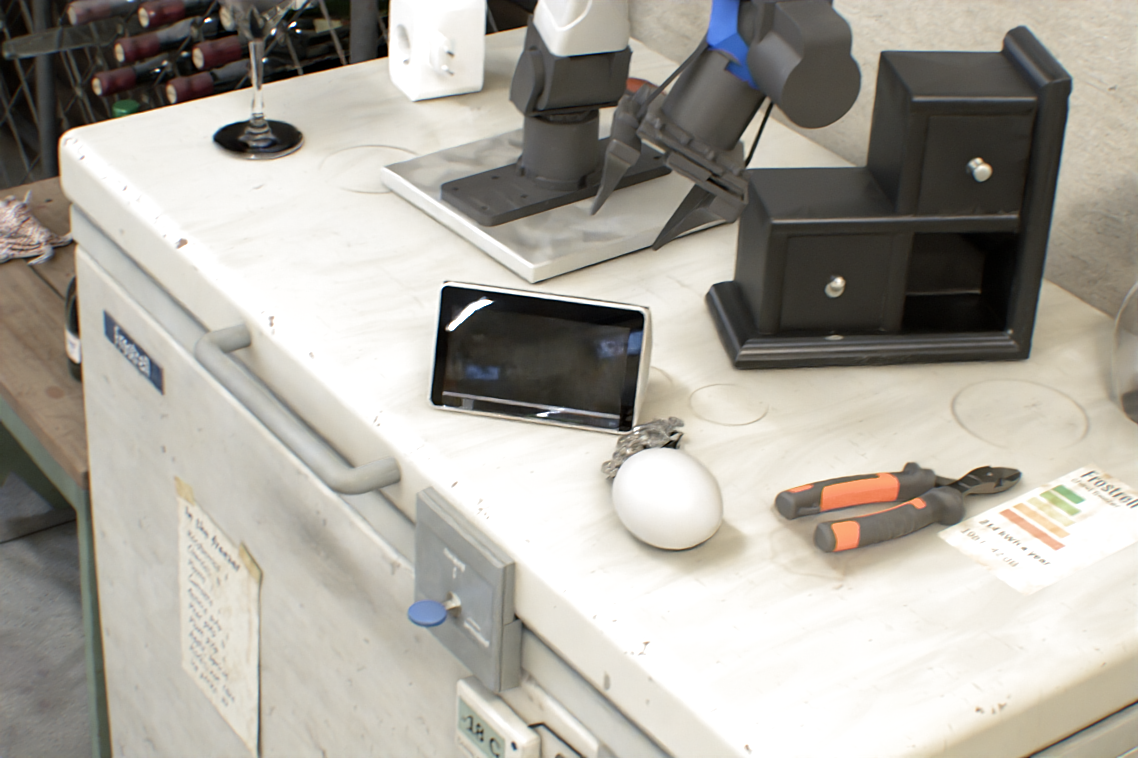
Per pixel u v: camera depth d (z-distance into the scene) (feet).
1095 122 6.235
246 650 6.401
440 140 6.586
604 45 5.862
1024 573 4.870
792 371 5.560
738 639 4.622
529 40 5.980
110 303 6.593
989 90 5.360
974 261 5.779
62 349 8.115
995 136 5.398
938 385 5.542
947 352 5.607
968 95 5.326
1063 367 5.653
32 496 9.890
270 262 5.893
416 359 5.510
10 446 9.504
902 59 5.499
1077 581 4.856
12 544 9.570
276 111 6.704
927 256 5.751
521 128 6.548
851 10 6.962
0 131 13.090
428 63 6.738
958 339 5.616
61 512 9.799
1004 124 5.385
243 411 5.997
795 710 4.432
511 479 5.083
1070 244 6.446
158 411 6.496
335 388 5.428
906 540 4.959
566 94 5.925
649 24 7.853
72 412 7.755
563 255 5.889
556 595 4.801
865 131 7.061
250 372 5.899
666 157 4.906
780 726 4.387
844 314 5.581
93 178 6.370
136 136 6.511
